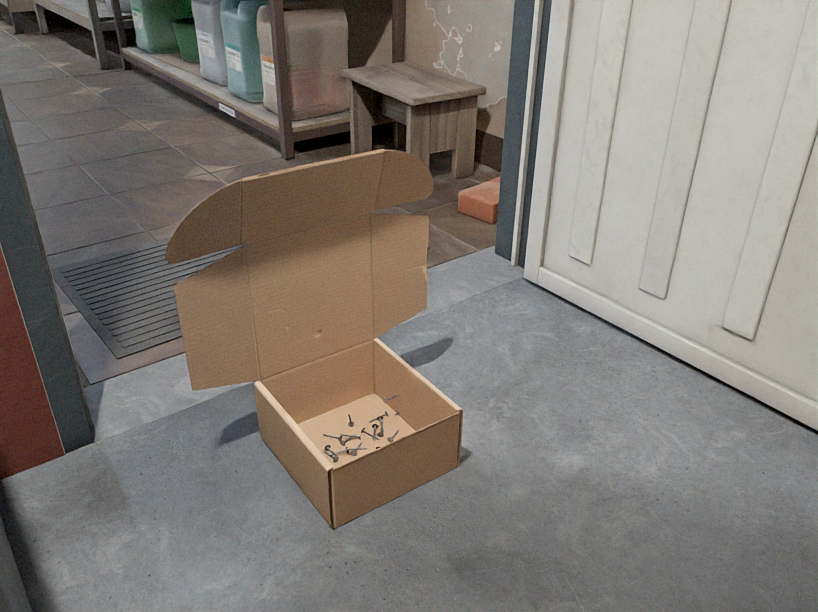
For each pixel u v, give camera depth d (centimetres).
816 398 107.9
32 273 91.0
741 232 109.3
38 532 91.8
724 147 107.3
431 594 84.3
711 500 97.6
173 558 88.5
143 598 83.5
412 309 113.6
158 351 127.5
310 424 110.3
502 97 198.8
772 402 112.9
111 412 112.8
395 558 88.8
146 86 292.3
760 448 106.8
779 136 99.8
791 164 99.7
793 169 99.7
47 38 379.1
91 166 209.8
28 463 101.4
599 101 121.9
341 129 222.8
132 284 147.5
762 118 101.5
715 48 103.2
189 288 89.2
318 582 85.6
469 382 120.3
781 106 98.9
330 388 111.1
